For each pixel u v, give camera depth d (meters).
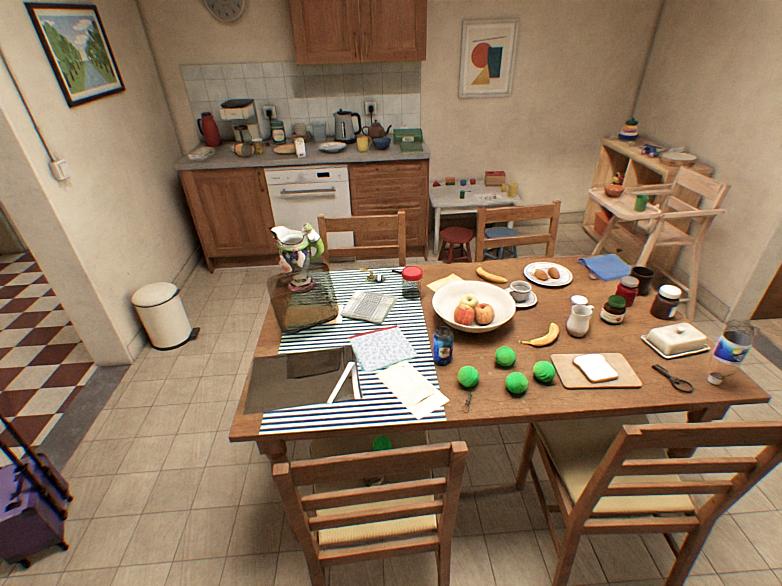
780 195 2.312
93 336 2.428
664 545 1.623
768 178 2.375
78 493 1.870
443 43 3.154
